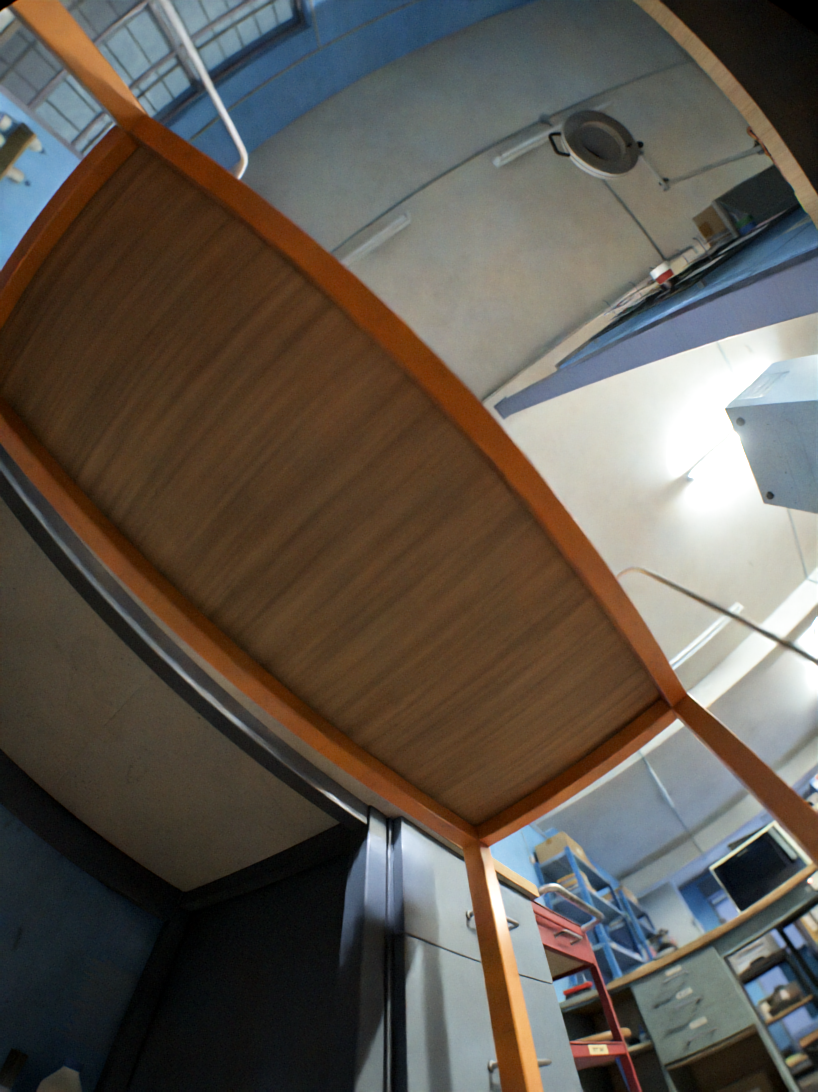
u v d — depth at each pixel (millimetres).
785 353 2009
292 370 337
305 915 477
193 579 402
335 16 939
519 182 1751
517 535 388
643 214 1769
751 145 1421
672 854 3719
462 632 422
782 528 2461
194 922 613
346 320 323
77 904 508
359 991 284
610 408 2230
